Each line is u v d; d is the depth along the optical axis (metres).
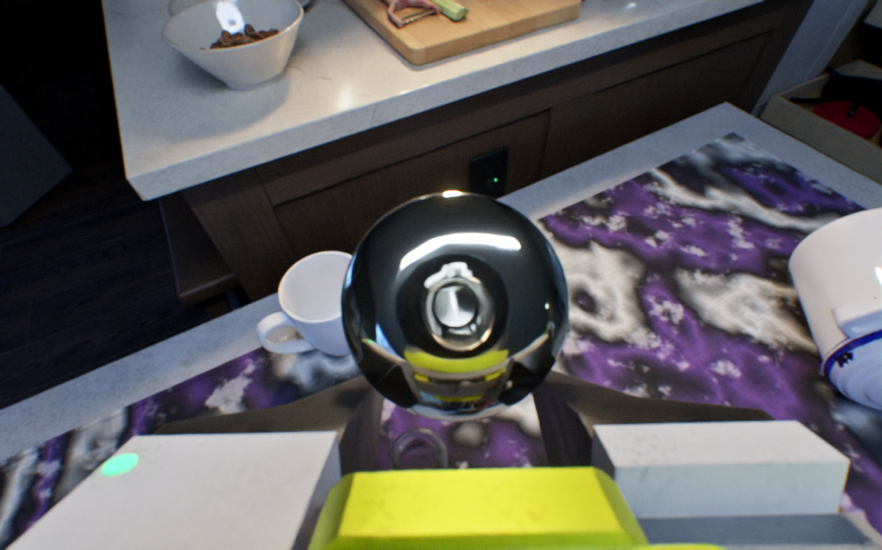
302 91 0.524
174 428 0.087
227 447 0.077
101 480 0.070
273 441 0.078
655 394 0.466
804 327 0.511
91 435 0.455
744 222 0.618
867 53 1.955
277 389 0.481
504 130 0.695
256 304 0.555
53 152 1.821
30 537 0.059
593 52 0.618
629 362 0.490
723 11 0.693
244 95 0.522
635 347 0.501
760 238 0.599
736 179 0.675
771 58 0.918
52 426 0.464
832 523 0.071
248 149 0.471
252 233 0.586
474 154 0.699
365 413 0.108
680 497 0.072
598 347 0.502
